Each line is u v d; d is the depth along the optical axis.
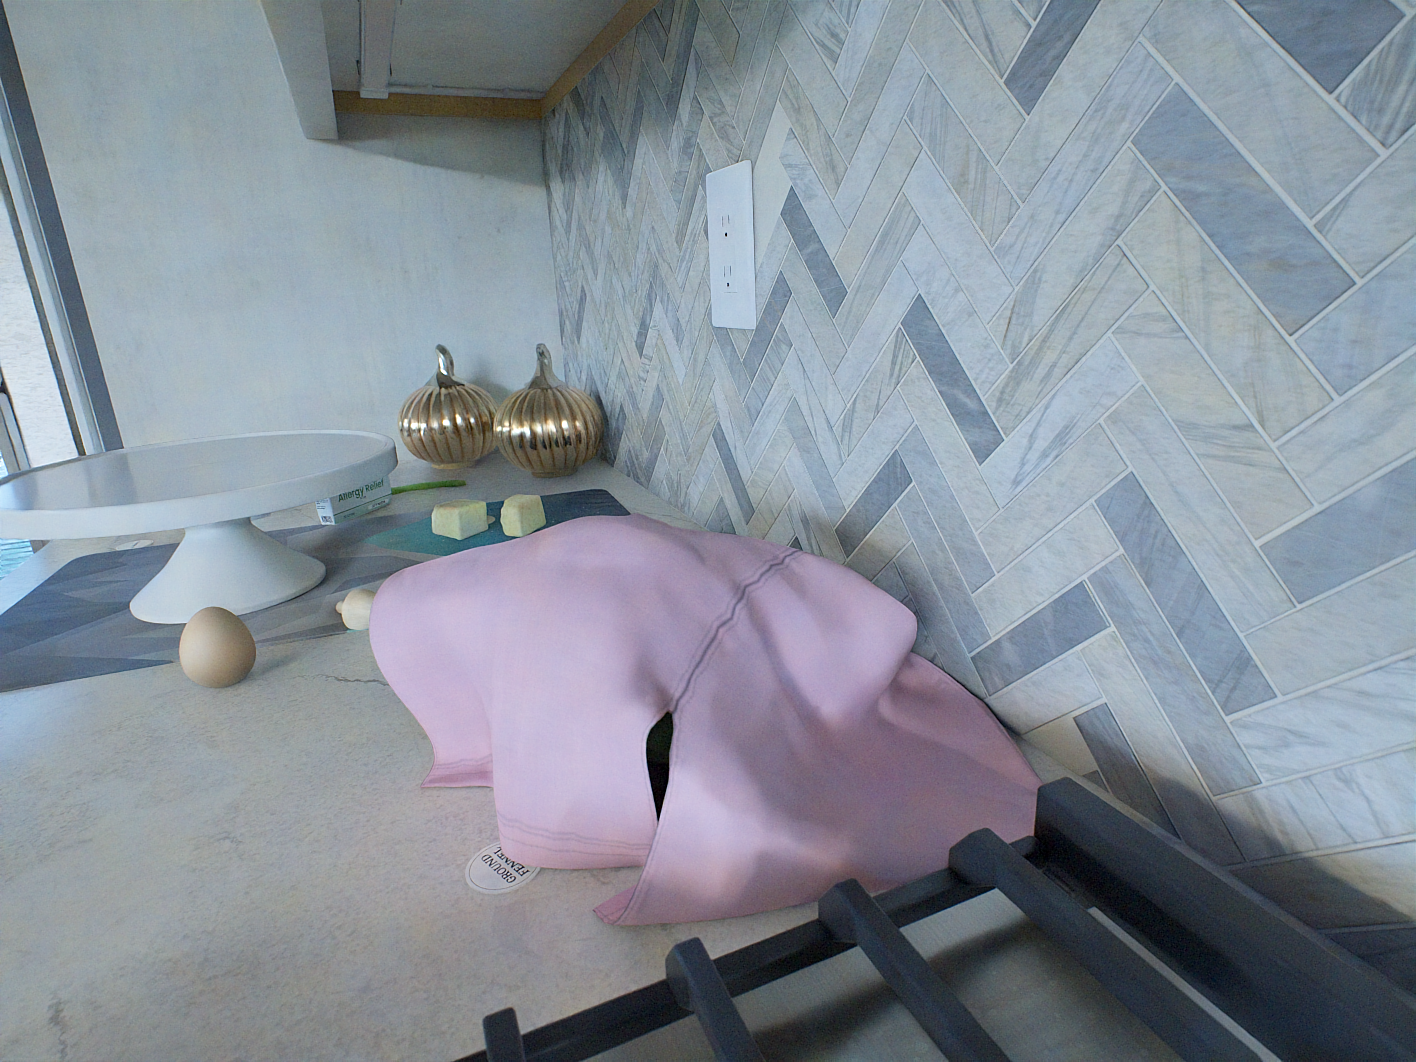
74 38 0.945
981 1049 0.197
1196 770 0.326
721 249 0.649
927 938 0.286
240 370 1.101
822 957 0.260
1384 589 0.252
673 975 0.236
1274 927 0.229
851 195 0.481
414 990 0.284
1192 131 0.284
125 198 1.003
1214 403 0.293
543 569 0.353
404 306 1.162
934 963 0.276
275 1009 0.279
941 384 0.433
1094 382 0.341
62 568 0.768
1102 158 0.320
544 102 1.122
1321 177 0.250
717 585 0.362
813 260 0.533
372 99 1.062
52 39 0.938
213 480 0.593
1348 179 0.243
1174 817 0.338
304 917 0.320
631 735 0.303
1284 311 0.266
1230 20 0.267
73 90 0.957
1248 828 0.307
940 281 0.420
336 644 0.574
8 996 0.289
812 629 0.384
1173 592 0.321
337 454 0.672
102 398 1.083
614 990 0.280
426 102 1.088
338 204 1.097
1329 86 0.244
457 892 0.330
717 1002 0.213
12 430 2.059
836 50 0.472
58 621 0.636
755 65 0.563
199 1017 0.277
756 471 0.669
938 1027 0.208
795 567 0.404
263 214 1.065
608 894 0.325
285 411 1.136
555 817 0.333
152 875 0.348
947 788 0.362
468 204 1.162
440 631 0.373
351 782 0.409
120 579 0.729
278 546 0.690
